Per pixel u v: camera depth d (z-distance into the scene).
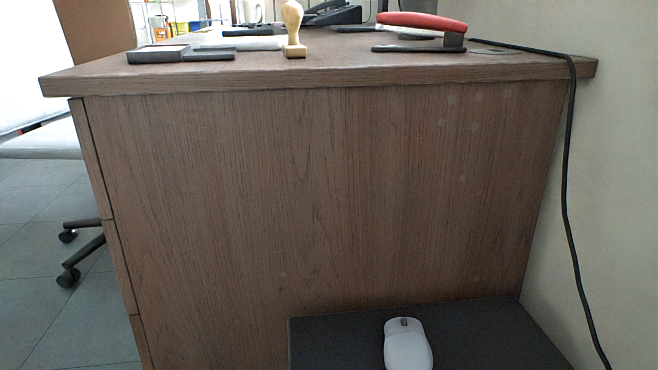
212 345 0.657
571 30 0.580
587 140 0.563
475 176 0.587
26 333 1.079
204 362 0.670
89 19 3.269
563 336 0.640
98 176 0.521
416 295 0.666
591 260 0.570
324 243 0.603
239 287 0.617
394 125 0.540
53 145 1.112
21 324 1.110
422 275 0.650
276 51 0.673
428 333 0.582
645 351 0.490
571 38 0.581
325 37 0.963
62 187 1.970
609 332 0.545
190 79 0.475
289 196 0.564
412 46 0.636
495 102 0.544
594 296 0.568
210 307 0.625
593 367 0.578
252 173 0.544
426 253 0.633
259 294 0.627
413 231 0.614
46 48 1.321
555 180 0.636
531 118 0.560
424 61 0.526
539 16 0.649
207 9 7.793
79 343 1.044
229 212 0.563
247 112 0.509
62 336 1.068
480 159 0.577
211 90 0.484
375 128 0.539
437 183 0.584
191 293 0.611
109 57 0.628
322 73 0.491
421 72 0.505
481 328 0.589
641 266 0.488
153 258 0.578
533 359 0.536
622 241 0.514
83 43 3.309
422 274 0.650
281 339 0.670
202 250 0.583
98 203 0.536
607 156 0.530
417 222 0.608
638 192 0.486
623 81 0.497
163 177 0.531
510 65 0.516
